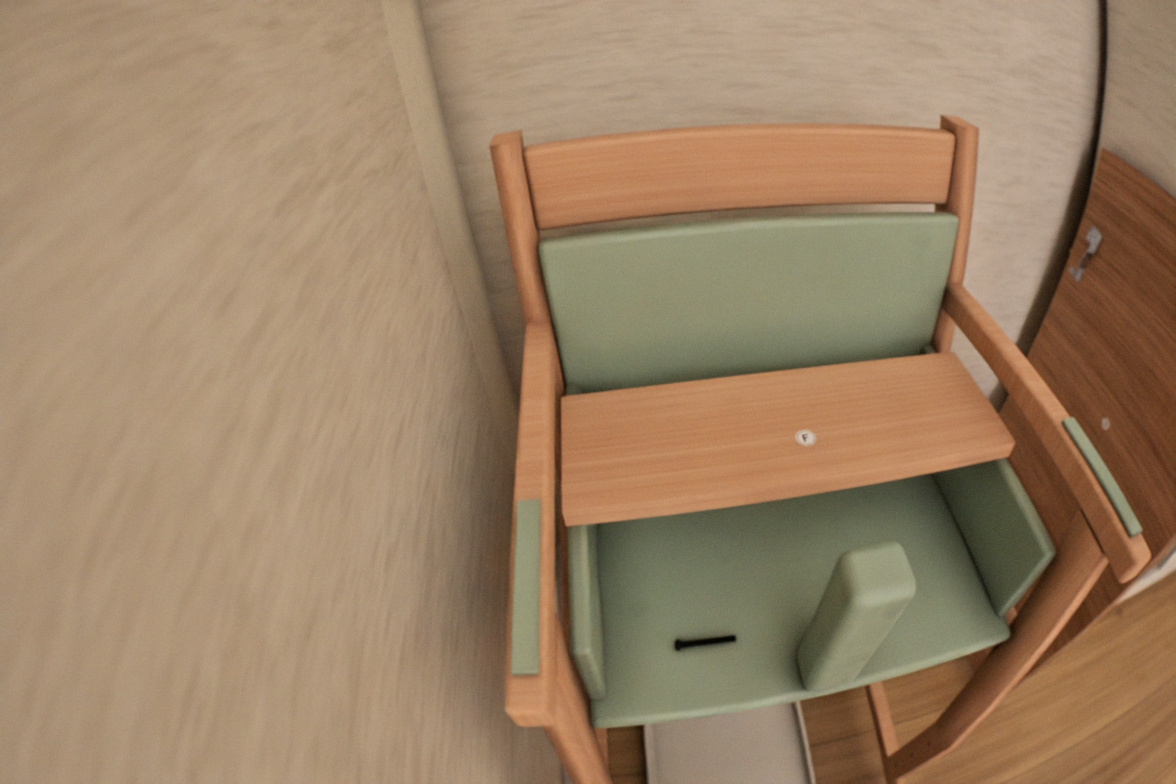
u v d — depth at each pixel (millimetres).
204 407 171
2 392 82
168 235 152
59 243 101
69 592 96
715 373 519
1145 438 461
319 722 204
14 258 84
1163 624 696
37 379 95
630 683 410
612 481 410
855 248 431
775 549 480
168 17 130
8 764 52
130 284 134
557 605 935
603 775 436
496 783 426
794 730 786
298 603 213
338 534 260
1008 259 657
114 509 121
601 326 481
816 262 441
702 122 554
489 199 610
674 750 823
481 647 468
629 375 517
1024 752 657
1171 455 410
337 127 289
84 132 104
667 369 514
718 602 451
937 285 454
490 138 561
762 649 413
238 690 158
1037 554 327
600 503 397
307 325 253
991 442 379
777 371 473
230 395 188
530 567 302
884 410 422
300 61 238
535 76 516
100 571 110
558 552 1027
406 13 412
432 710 332
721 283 455
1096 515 271
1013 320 730
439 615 382
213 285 179
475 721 411
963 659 833
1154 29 269
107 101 111
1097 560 267
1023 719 705
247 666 168
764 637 421
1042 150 535
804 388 453
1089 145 514
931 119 532
